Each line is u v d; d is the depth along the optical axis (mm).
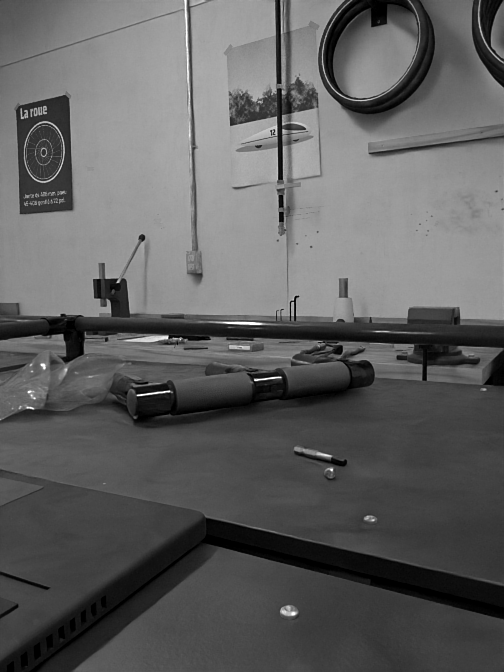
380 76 2167
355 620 244
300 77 2327
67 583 247
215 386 615
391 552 303
